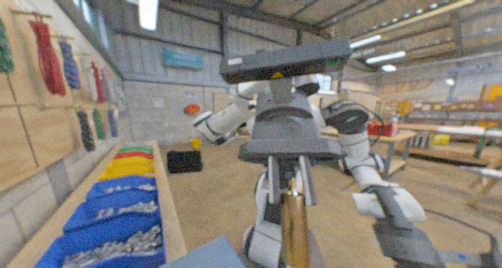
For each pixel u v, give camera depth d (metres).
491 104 3.869
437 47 7.631
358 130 0.503
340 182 1.955
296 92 0.219
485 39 6.705
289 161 0.192
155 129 3.848
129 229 0.476
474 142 4.155
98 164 1.233
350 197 1.622
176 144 4.187
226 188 1.827
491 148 3.530
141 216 0.523
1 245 0.426
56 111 0.733
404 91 9.747
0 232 0.429
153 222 0.510
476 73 7.588
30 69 0.604
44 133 0.627
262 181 0.660
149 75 3.590
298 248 0.126
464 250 1.009
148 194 0.656
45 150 0.618
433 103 4.649
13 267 0.404
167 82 3.767
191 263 0.258
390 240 0.296
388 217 0.308
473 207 1.444
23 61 0.574
